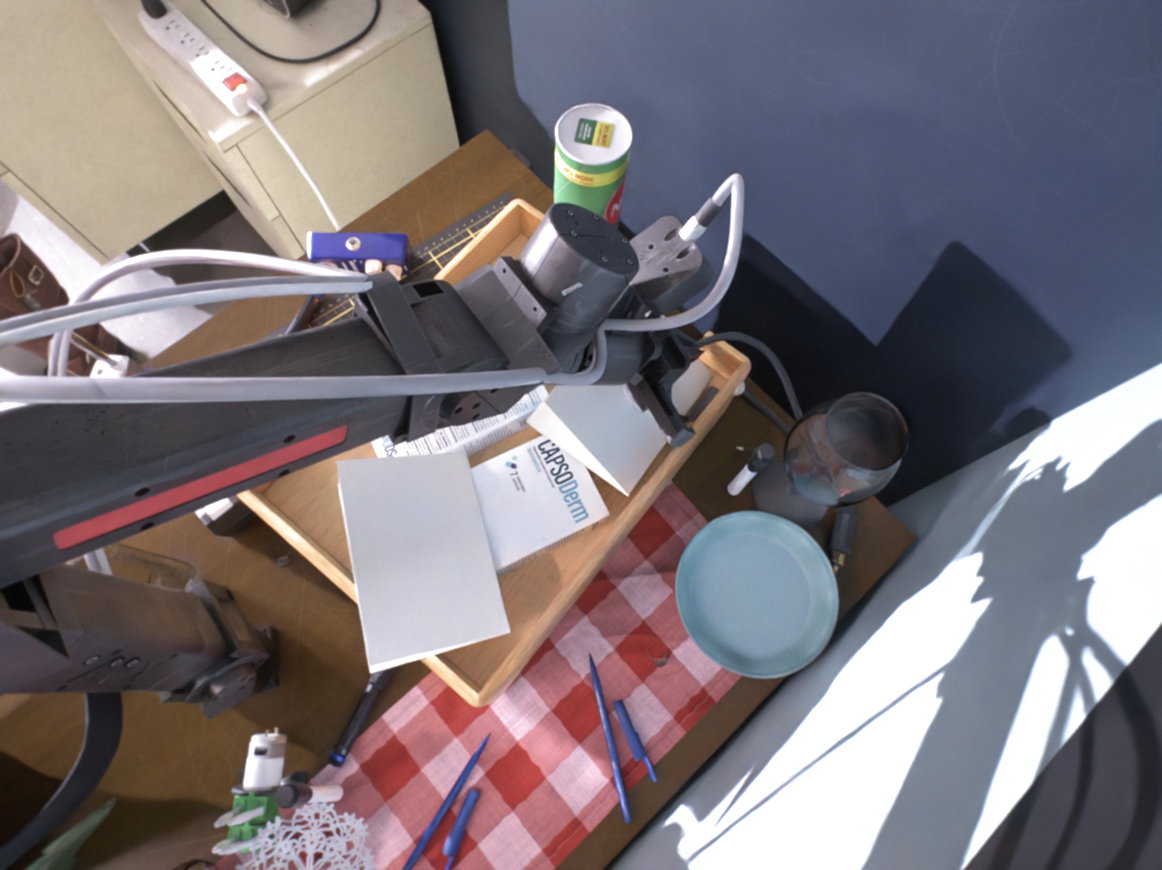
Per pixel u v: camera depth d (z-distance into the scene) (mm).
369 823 586
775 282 896
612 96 906
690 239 433
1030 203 558
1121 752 230
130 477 270
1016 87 508
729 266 411
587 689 623
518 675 626
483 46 1086
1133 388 565
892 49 563
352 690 621
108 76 1223
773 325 966
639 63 820
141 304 286
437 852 579
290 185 1132
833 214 736
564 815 590
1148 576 312
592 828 587
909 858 278
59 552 273
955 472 859
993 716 317
